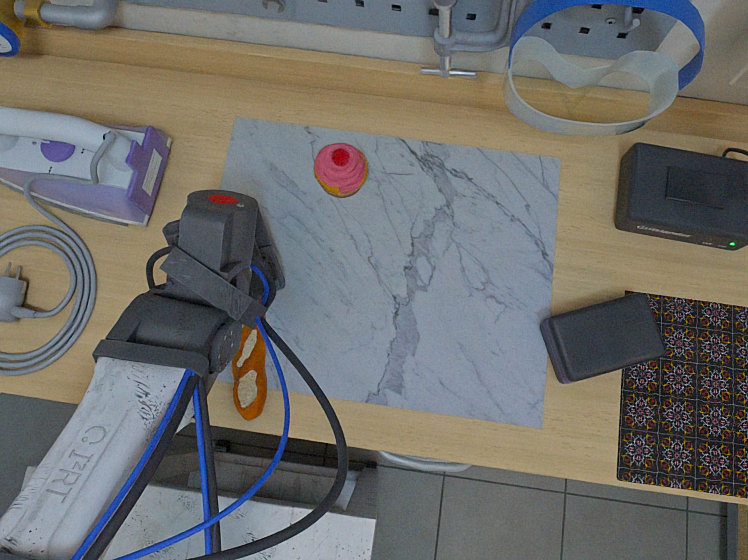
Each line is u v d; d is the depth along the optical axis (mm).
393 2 600
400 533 1451
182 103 776
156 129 767
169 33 740
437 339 693
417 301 705
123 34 735
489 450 661
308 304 705
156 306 441
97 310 705
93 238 728
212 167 752
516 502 1468
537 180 744
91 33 736
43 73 789
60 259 722
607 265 716
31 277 716
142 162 676
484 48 582
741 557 1341
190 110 774
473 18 634
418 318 700
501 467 657
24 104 777
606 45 616
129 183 667
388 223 731
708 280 711
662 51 640
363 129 765
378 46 705
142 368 399
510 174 747
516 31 514
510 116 769
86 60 794
